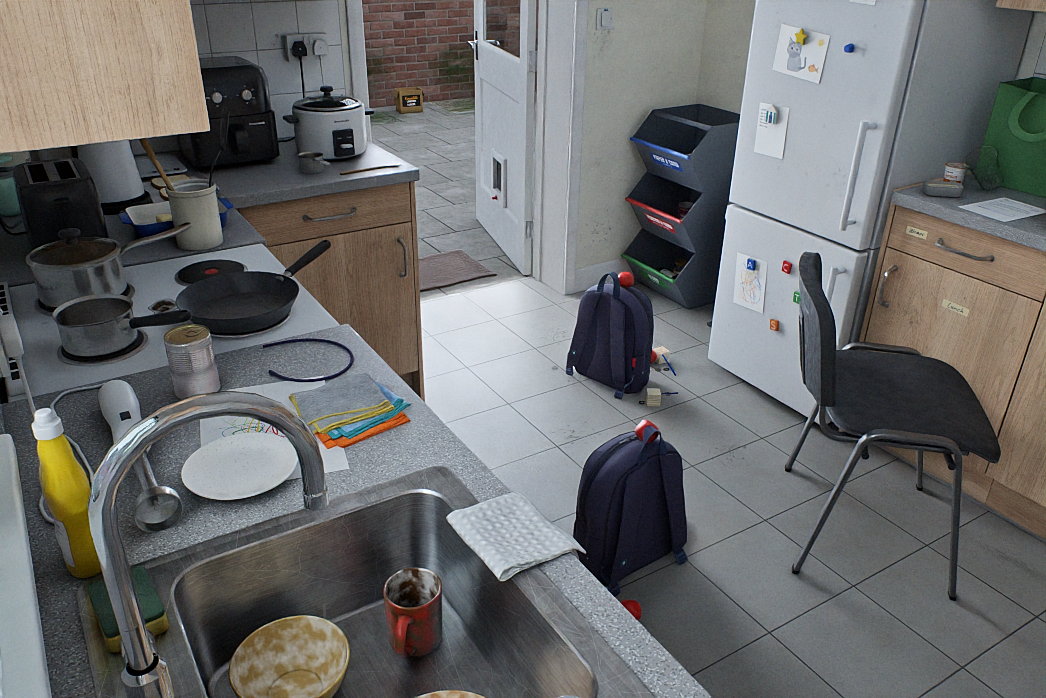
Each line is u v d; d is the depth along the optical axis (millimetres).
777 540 2489
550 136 3825
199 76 947
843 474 2190
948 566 2399
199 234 2012
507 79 4076
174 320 1485
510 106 4138
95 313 1625
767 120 2833
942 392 2352
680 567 2381
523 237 4165
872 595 2293
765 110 2846
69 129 901
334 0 2935
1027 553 2453
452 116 7530
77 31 868
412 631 1122
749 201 3009
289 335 1645
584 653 942
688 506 2626
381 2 7456
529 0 3647
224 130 1986
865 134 2487
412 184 2746
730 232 3127
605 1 3522
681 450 2899
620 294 3108
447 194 5470
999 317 2385
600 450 2235
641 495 2191
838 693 2003
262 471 1227
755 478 2761
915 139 2570
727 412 3124
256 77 2576
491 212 4682
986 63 2603
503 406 3141
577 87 3609
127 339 1565
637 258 4149
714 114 3884
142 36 901
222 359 1546
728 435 2987
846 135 2599
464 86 8217
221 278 1780
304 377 1491
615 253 4138
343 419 1331
